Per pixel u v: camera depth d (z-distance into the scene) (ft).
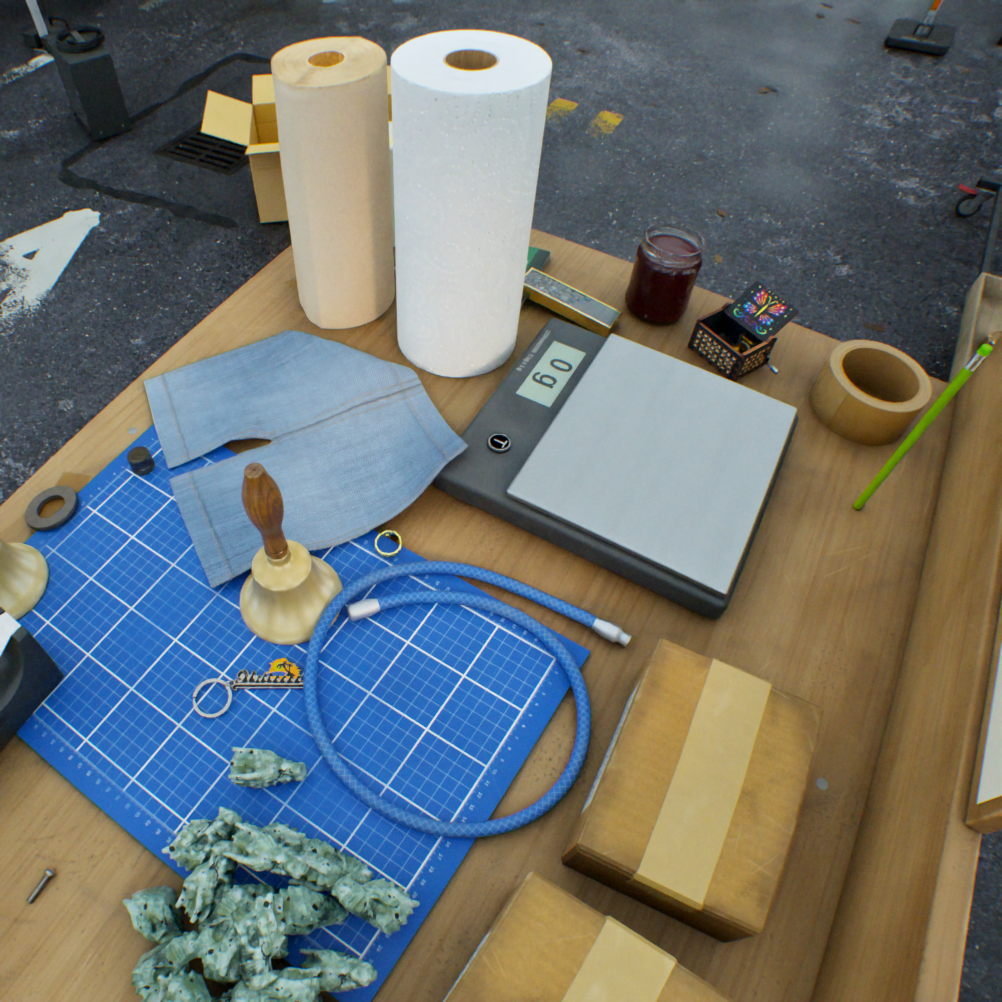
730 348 2.272
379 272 2.380
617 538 1.843
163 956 1.353
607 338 2.263
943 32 10.171
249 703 1.746
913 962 1.128
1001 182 7.320
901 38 10.093
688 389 2.133
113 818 1.593
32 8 10.081
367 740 1.693
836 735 1.683
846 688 1.748
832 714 1.712
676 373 2.170
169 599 1.906
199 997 1.292
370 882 1.438
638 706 1.537
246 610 1.852
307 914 1.356
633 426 2.051
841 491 2.090
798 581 1.923
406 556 1.969
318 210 2.113
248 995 1.291
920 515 2.039
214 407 2.280
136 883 1.528
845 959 1.326
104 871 1.541
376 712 1.730
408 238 2.004
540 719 1.714
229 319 2.541
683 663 1.589
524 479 1.950
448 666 1.793
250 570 1.952
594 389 2.133
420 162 1.776
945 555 1.810
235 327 2.516
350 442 2.191
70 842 1.575
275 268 2.701
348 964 1.336
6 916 1.485
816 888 1.494
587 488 1.931
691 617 1.870
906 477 2.118
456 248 1.946
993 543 1.571
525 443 2.062
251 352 2.422
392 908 1.413
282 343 2.420
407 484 2.056
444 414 2.269
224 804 1.612
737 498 1.908
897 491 2.089
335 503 2.058
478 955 1.224
